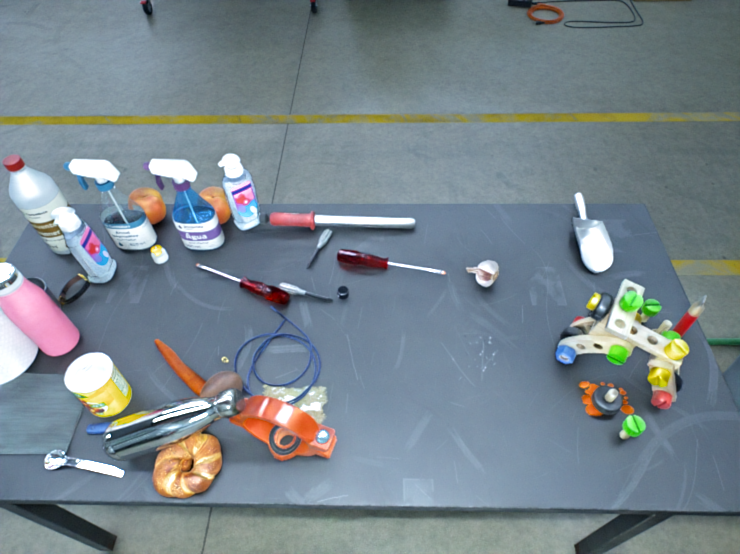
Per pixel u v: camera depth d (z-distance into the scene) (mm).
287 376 958
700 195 2309
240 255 1149
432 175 2433
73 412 916
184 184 1023
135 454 819
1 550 1460
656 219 2222
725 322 1887
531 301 1054
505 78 2947
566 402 915
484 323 1023
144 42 3300
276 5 3594
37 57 3208
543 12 3445
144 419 805
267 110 2796
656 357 847
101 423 899
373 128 2674
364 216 1218
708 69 2962
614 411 874
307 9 3545
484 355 978
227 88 2942
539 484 828
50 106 2864
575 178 2398
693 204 2275
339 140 2616
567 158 2490
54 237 1113
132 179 2459
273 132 2670
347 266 1123
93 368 862
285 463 857
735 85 2853
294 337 1012
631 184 2364
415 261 1128
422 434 884
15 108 2859
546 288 1074
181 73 3054
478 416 902
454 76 2971
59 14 3576
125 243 1142
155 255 1129
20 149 2624
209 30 3384
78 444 885
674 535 1449
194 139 2647
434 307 1050
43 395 939
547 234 1170
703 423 886
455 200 2322
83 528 1310
